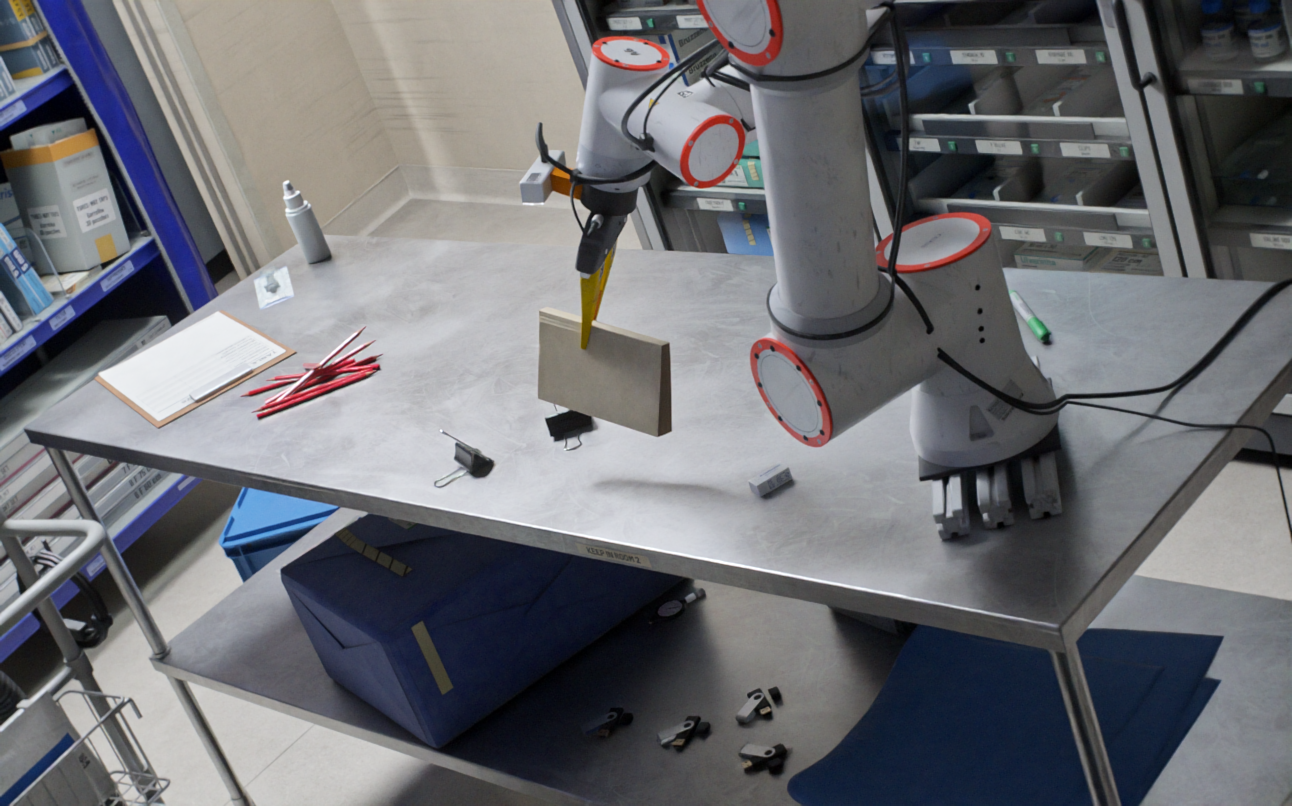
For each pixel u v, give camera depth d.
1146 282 2.286
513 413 2.531
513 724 2.741
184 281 4.406
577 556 2.797
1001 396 1.913
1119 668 2.412
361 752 3.605
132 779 2.864
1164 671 2.381
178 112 5.596
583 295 2.192
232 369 2.967
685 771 2.525
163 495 4.394
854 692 2.553
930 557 1.943
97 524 2.580
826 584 1.966
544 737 2.691
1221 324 2.147
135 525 4.329
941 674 2.515
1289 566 3.192
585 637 2.837
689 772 2.521
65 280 4.269
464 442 2.504
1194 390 2.049
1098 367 2.154
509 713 2.768
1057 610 1.802
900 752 2.410
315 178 5.904
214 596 4.322
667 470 2.269
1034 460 1.985
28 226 4.311
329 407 2.738
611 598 2.849
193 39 5.520
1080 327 2.244
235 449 2.718
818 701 2.562
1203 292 2.222
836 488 2.114
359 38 5.981
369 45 5.964
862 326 1.840
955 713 2.441
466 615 2.719
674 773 2.529
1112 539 1.869
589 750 2.631
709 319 2.584
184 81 5.520
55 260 4.305
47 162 4.204
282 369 2.914
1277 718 2.247
